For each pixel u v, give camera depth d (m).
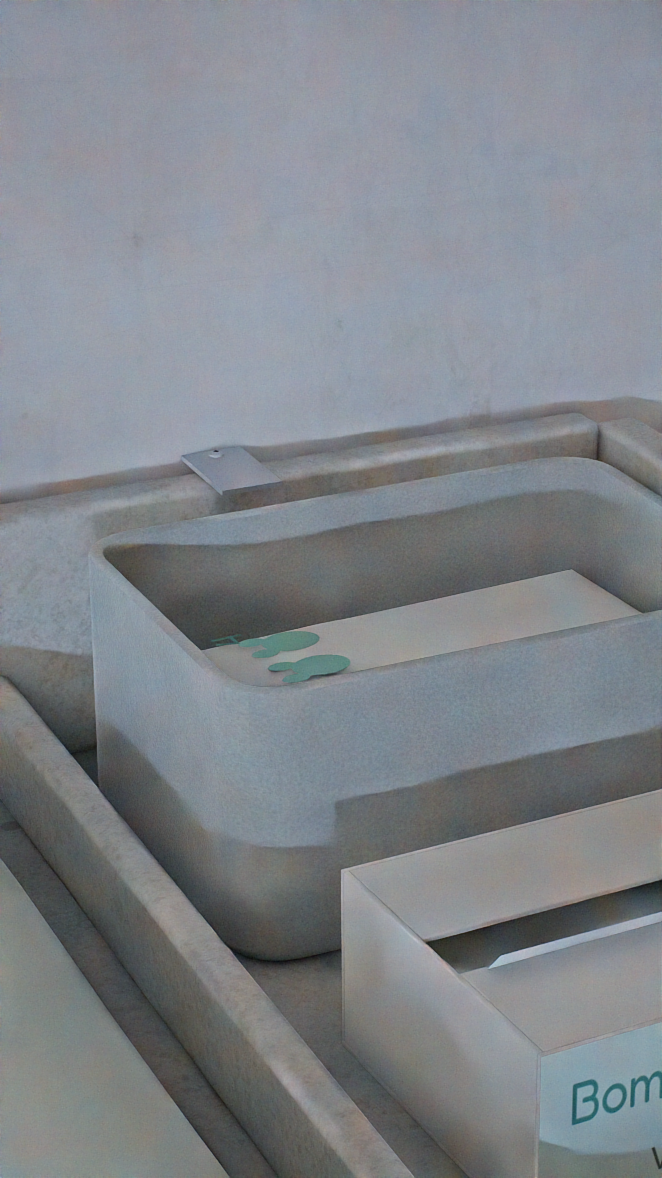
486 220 1.094
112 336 1.047
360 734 0.900
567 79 1.087
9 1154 0.711
